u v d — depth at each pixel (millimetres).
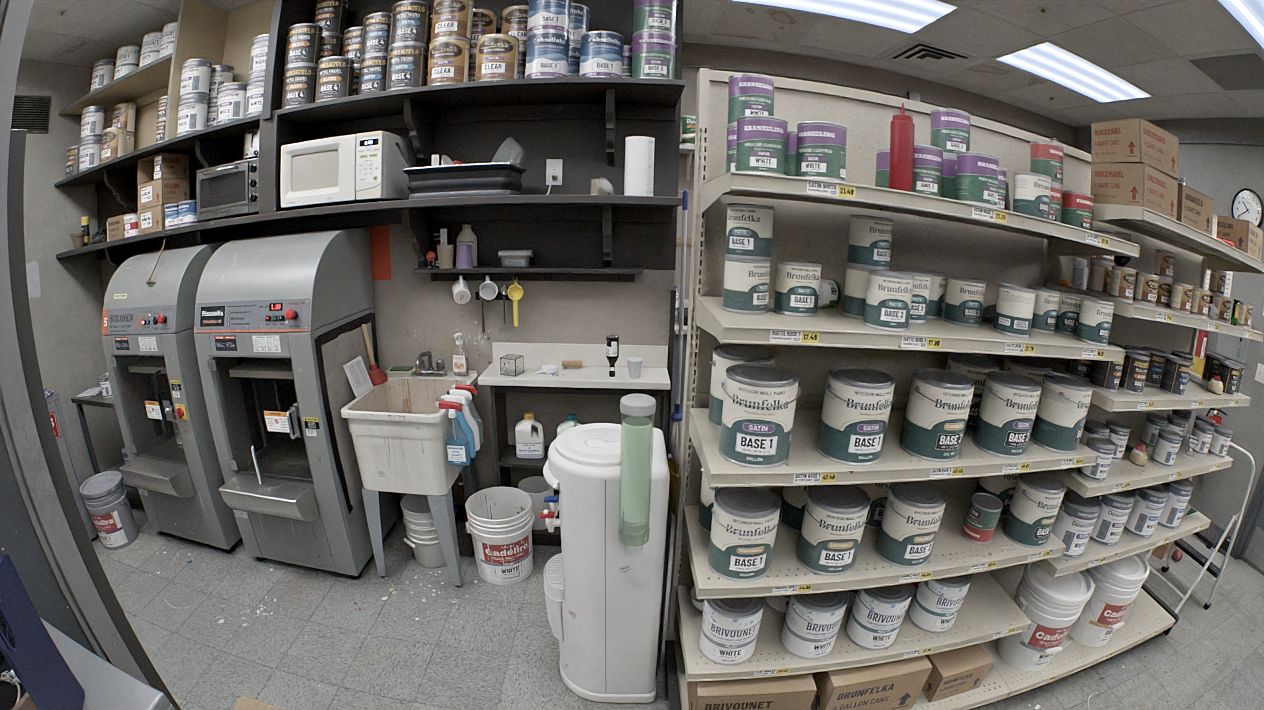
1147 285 1136
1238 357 1819
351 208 1838
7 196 405
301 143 1756
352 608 1912
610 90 1834
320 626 1767
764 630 1456
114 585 1578
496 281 2333
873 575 1222
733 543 1204
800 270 1136
